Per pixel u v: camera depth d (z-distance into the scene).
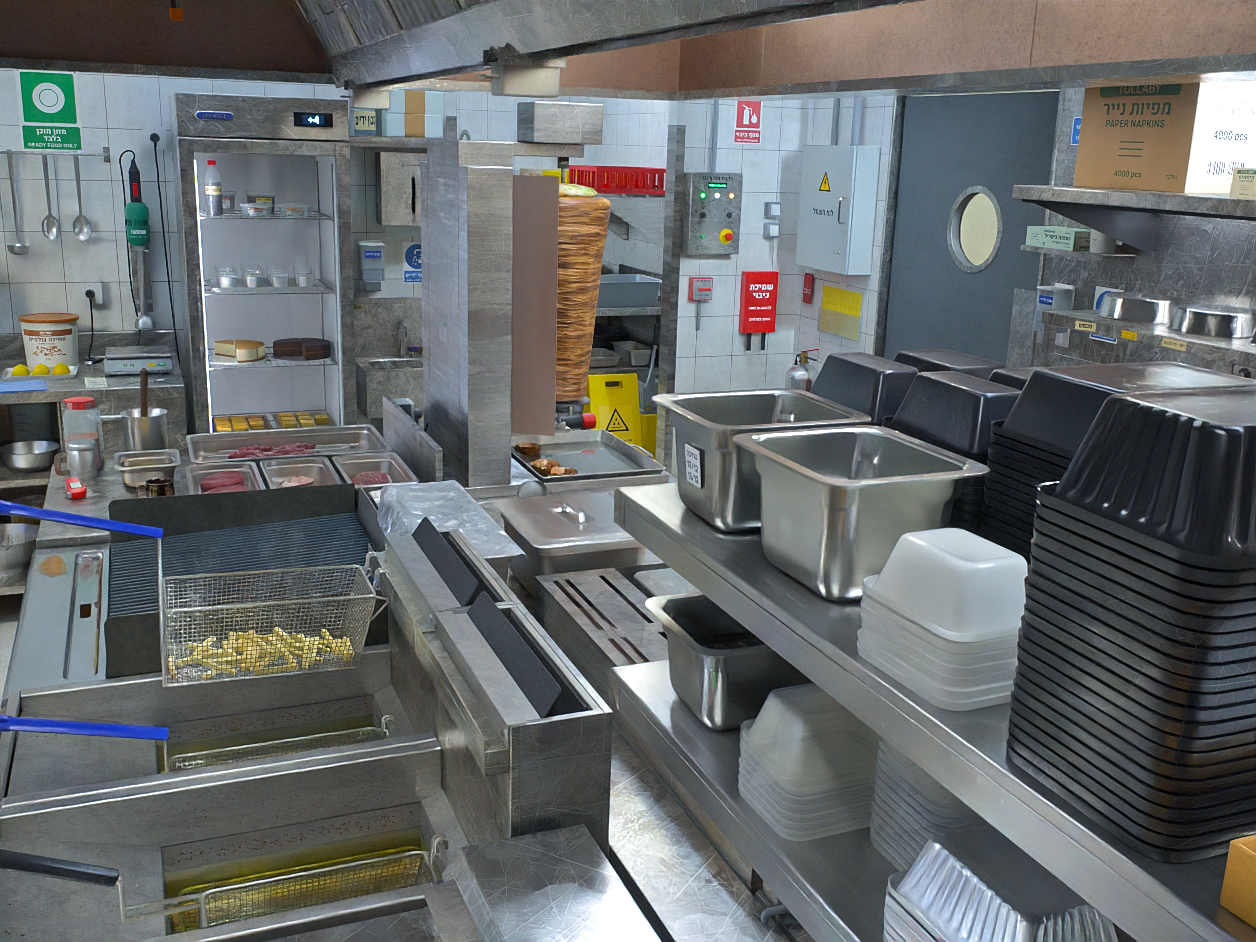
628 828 1.646
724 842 1.589
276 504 2.858
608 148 8.314
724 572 1.064
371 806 1.835
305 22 3.502
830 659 0.906
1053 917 0.783
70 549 2.720
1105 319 3.711
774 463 1.016
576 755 1.523
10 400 4.207
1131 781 0.643
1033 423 1.005
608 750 1.540
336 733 2.018
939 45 2.754
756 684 1.197
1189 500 0.617
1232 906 0.594
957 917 0.827
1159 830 0.633
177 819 1.724
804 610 0.969
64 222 4.757
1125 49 2.247
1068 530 0.689
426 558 2.064
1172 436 0.633
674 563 1.165
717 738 1.198
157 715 2.074
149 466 3.098
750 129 5.761
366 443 3.606
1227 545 0.601
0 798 1.678
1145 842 0.641
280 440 3.526
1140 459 0.649
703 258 5.841
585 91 3.891
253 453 3.420
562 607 2.157
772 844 1.019
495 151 3.020
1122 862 0.640
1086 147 3.660
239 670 1.978
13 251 4.627
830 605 0.982
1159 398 0.679
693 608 1.297
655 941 1.308
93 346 4.882
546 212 3.048
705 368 5.995
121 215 4.827
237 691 2.117
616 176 7.186
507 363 3.077
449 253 3.135
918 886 0.864
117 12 3.378
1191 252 3.801
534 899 1.374
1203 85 3.289
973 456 1.070
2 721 1.741
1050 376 0.998
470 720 1.530
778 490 1.023
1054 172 4.328
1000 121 4.629
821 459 1.096
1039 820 0.699
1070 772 0.688
